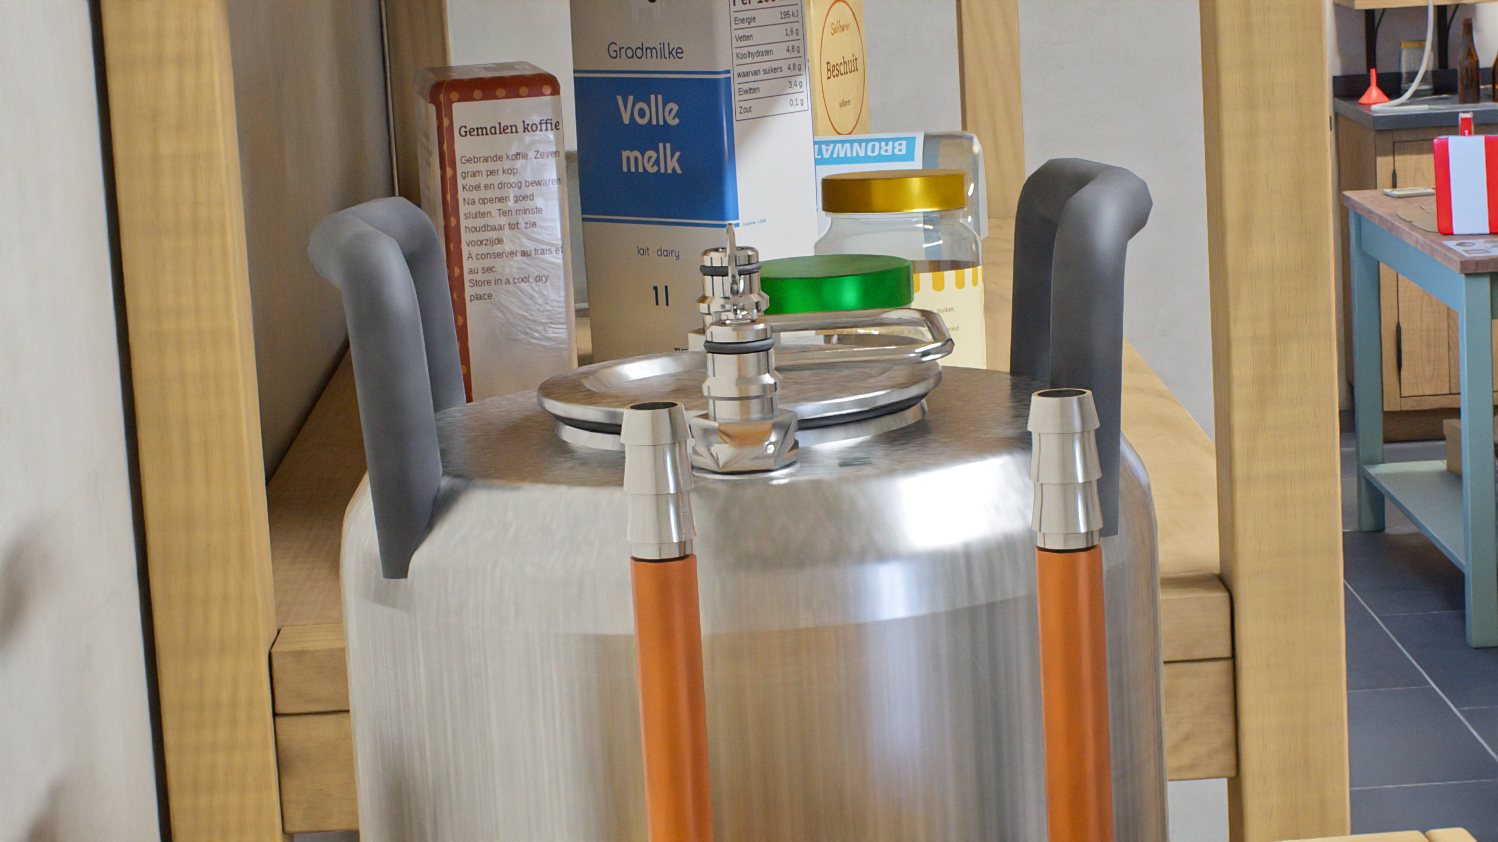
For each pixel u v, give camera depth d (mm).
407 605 885
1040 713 874
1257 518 1160
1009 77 2200
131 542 1151
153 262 1139
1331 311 1150
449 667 875
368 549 902
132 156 1134
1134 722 906
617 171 1659
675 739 543
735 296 928
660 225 1646
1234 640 1171
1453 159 7626
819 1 2009
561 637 855
